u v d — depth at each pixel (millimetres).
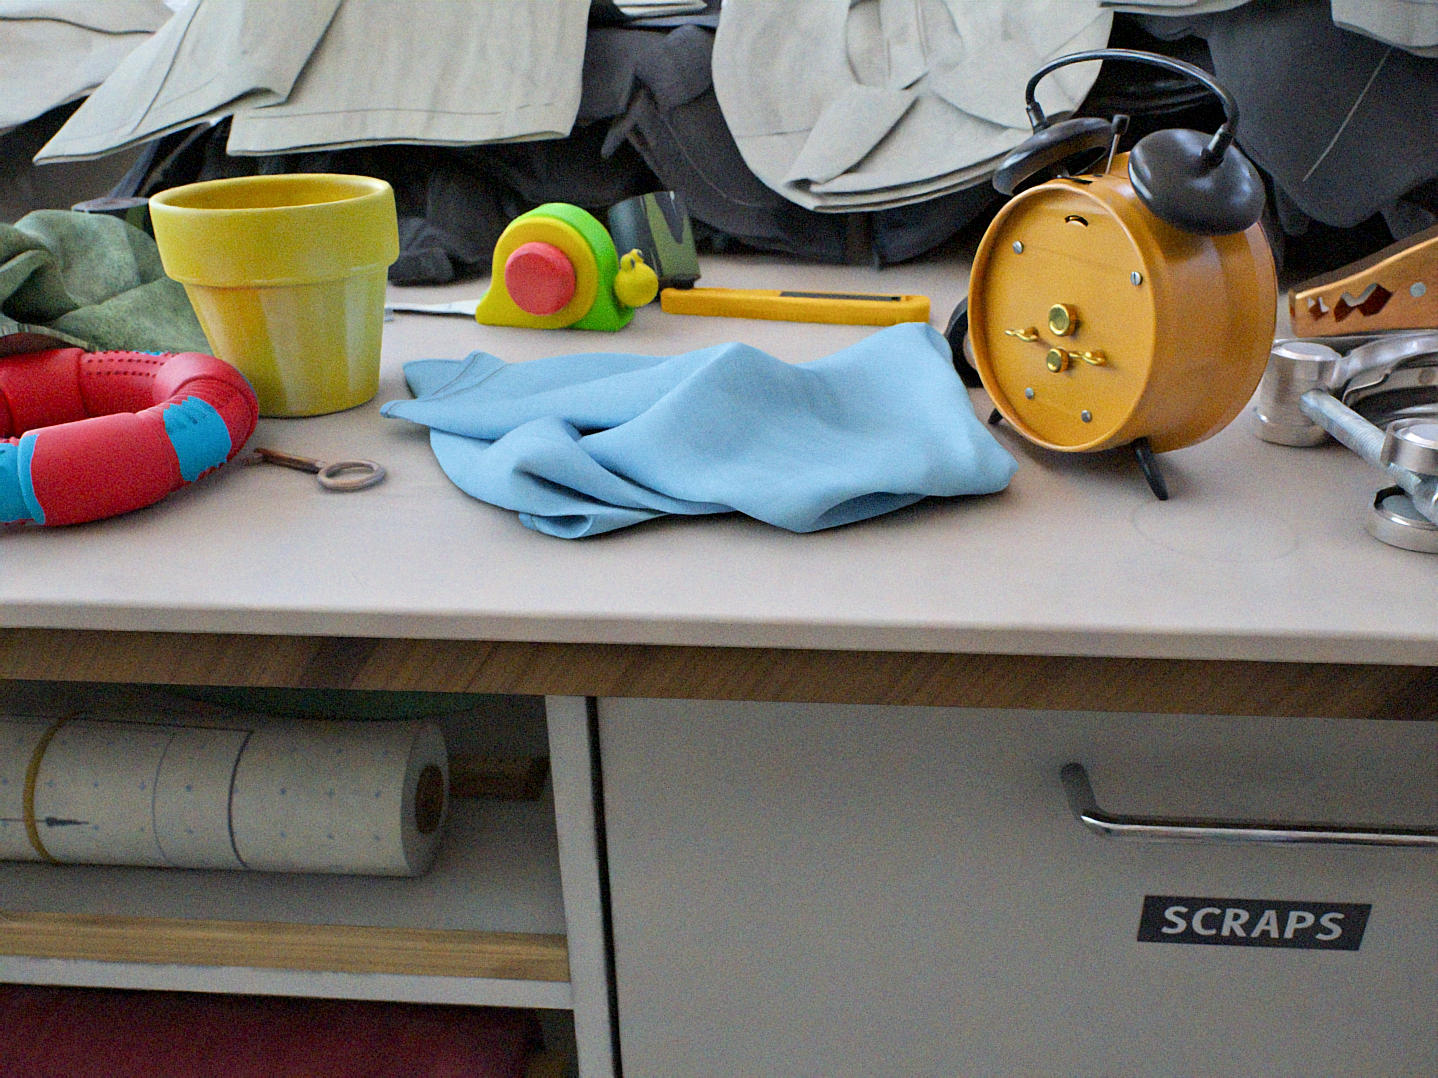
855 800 527
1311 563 403
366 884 658
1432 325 630
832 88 809
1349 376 501
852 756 516
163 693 836
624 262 655
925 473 431
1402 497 427
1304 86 689
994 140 743
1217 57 713
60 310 603
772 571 401
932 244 812
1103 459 490
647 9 1016
